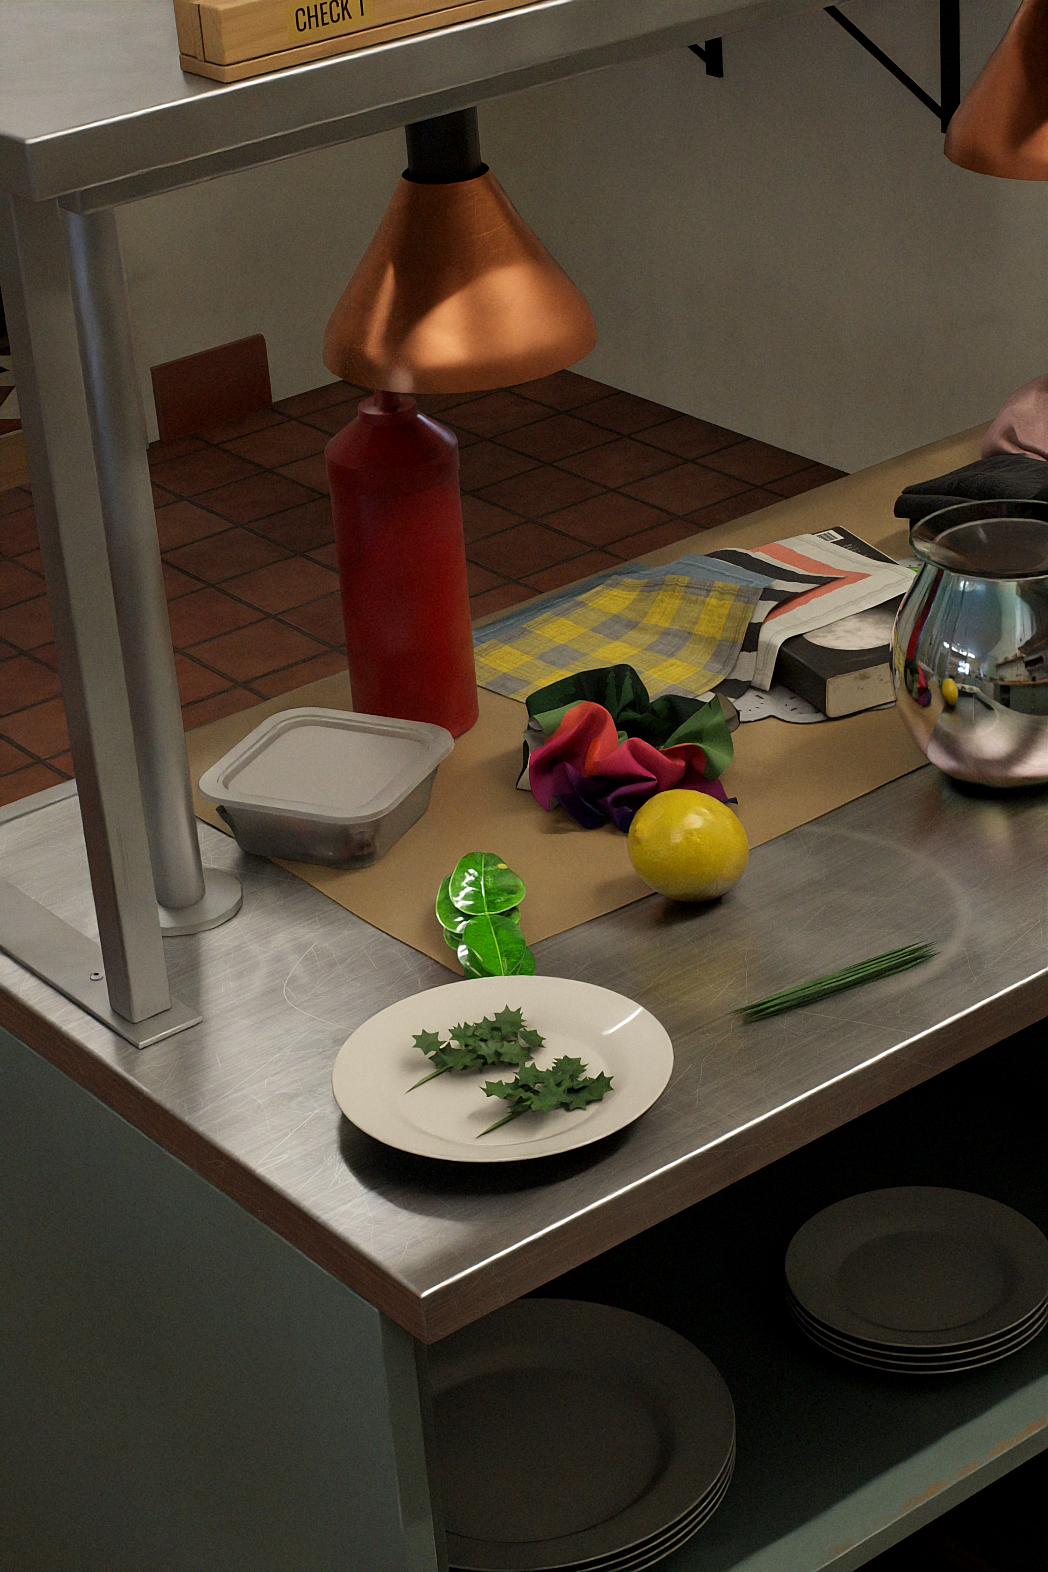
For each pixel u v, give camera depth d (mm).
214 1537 1766
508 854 1834
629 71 4801
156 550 1704
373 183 5130
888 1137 2237
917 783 1878
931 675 1809
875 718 1955
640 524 4594
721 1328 2058
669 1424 1925
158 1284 1708
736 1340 2046
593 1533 1836
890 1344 1968
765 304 4732
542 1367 1992
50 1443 1923
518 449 4888
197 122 1489
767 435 4832
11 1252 1867
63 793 1944
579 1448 1921
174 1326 1710
